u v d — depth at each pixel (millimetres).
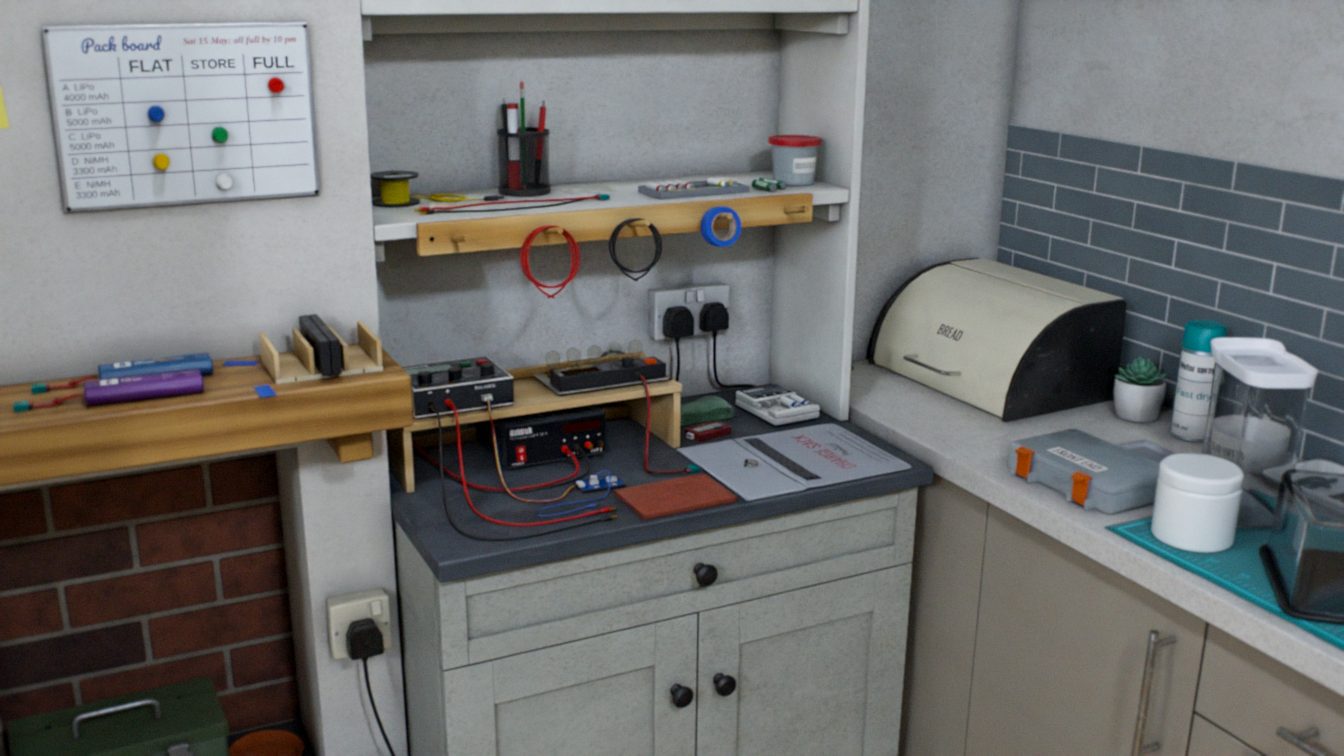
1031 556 1863
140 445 1495
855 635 2063
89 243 1574
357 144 1690
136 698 1870
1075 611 1793
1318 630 1449
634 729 1913
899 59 2321
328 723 1907
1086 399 2211
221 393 1547
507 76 2001
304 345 1613
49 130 1519
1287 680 1479
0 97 1485
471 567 1671
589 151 2099
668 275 2230
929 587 2101
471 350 2103
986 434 2075
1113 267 2278
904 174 2397
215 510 1958
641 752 1931
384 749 1963
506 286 2099
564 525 1767
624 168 2135
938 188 2442
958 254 2509
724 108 2188
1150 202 2181
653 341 2253
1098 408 2205
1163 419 2153
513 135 1937
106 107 1533
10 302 1552
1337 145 1851
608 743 1898
